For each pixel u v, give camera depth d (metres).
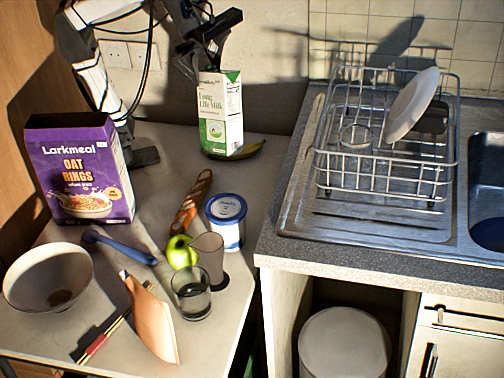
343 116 1.442
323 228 1.207
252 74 1.633
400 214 1.231
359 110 1.494
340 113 1.490
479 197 1.459
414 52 1.464
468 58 1.441
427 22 1.406
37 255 1.339
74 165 1.369
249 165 1.631
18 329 1.285
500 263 1.113
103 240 1.407
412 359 1.330
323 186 1.268
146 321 1.143
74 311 1.310
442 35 1.419
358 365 1.575
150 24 1.306
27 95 1.449
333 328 1.652
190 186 1.584
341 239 1.181
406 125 1.251
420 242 1.164
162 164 1.657
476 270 1.109
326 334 1.640
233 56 1.609
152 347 1.189
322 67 1.554
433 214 1.225
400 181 1.303
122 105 1.549
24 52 1.418
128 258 1.413
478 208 1.433
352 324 1.658
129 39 1.655
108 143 1.326
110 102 1.504
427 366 1.334
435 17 1.394
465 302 1.164
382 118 1.421
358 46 1.490
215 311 1.287
